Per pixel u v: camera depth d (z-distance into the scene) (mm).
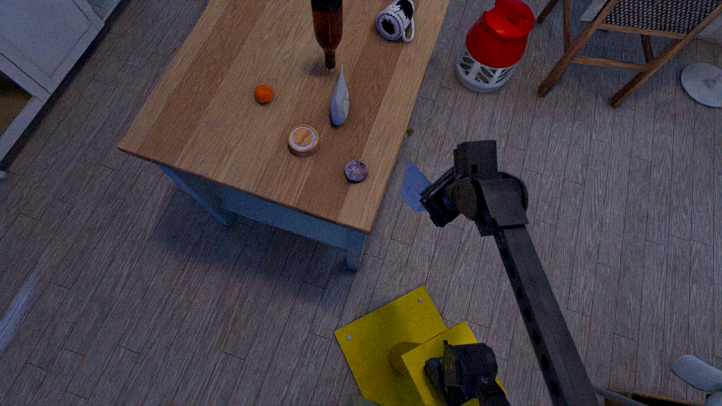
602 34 2197
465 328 872
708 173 1898
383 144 1011
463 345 708
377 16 1090
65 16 1773
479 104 2004
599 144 1939
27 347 1534
